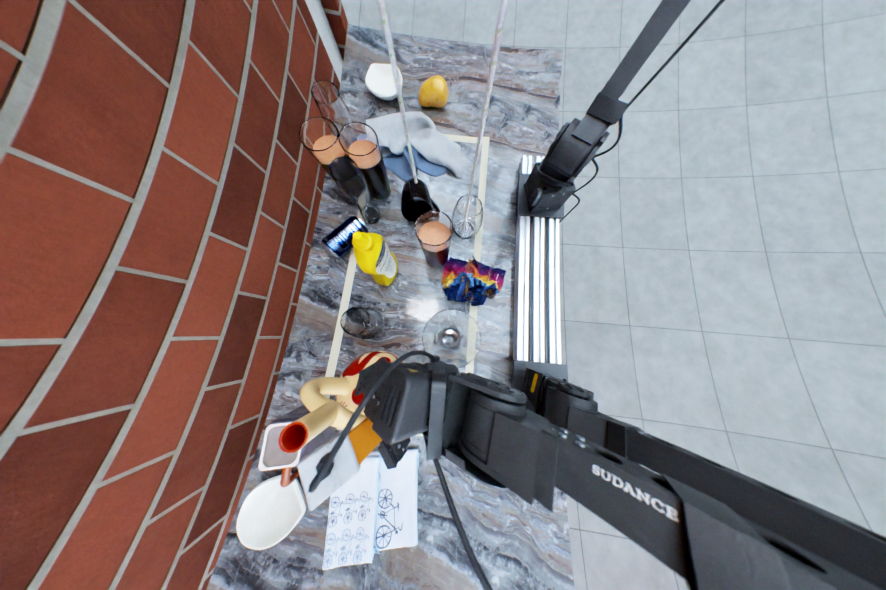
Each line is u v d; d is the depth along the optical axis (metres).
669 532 0.111
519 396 0.175
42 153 0.285
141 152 0.345
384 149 0.593
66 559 0.336
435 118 0.631
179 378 0.397
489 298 0.529
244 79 0.482
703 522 0.105
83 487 0.332
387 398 0.167
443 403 0.171
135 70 0.347
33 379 0.288
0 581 0.303
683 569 0.107
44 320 0.288
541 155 0.616
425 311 0.518
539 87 0.659
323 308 0.514
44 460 0.303
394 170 0.589
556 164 0.407
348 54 0.661
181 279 0.385
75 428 0.316
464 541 0.142
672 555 0.109
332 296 0.520
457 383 0.192
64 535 0.329
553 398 0.302
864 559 0.160
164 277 0.367
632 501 0.119
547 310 0.505
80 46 0.312
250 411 0.531
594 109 0.344
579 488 0.132
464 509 0.441
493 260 0.550
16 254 0.273
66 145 0.297
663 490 0.116
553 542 0.436
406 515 0.428
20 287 0.276
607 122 0.347
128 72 0.341
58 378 0.300
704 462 0.203
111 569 0.374
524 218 0.548
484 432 0.166
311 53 0.675
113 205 0.323
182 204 0.383
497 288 0.489
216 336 0.441
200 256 0.407
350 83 0.643
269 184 0.533
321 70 0.717
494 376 0.492
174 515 0.428
